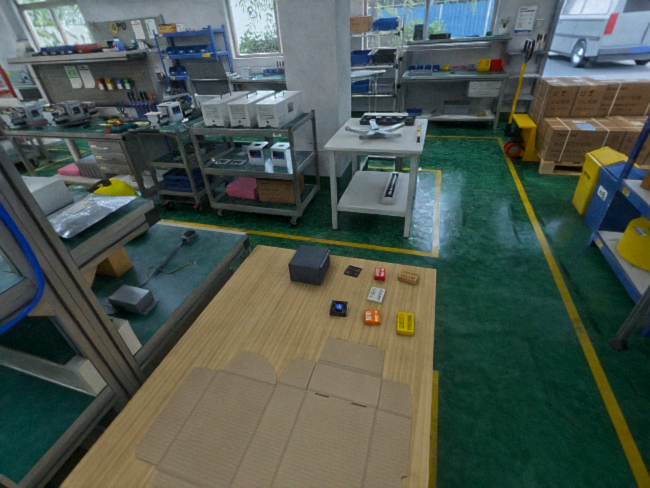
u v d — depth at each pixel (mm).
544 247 2416
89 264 705
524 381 1561
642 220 2102
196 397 784
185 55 5714
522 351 1697
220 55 5973
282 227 2893
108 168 3102
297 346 893
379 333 913
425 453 656
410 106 5472
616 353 1654
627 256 2046
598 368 1592
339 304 995
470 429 1396
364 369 818
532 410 1446
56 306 650
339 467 642
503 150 4128
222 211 3057
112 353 788
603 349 1677
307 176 3476
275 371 833
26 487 637
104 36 6405
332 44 2713
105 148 2911
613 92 3394
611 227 2416
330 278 1122
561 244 2435
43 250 615
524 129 3786
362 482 619
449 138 4659
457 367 1644
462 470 1273
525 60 3374
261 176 2659
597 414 1415
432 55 4982
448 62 4969
